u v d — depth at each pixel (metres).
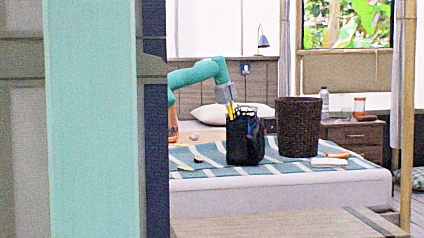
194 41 5.151
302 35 5.304
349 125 4.882
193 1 5.104
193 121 5.010
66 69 0.675
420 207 4.743
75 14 0.670
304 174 3.266
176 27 5.099
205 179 3.170
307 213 2.973
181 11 5.092
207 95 5.108
